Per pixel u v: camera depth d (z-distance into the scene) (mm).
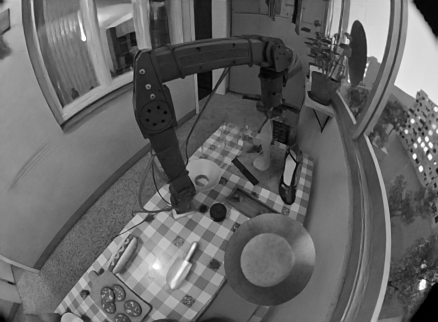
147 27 1045
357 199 226
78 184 1051
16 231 400
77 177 1025
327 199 364
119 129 1293
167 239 413
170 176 318
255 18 1626
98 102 1036
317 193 467
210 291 304
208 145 702
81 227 1068
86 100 950
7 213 337
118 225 1141
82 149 1001
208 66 190
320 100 581
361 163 282
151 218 461
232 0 1527
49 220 777
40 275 519
